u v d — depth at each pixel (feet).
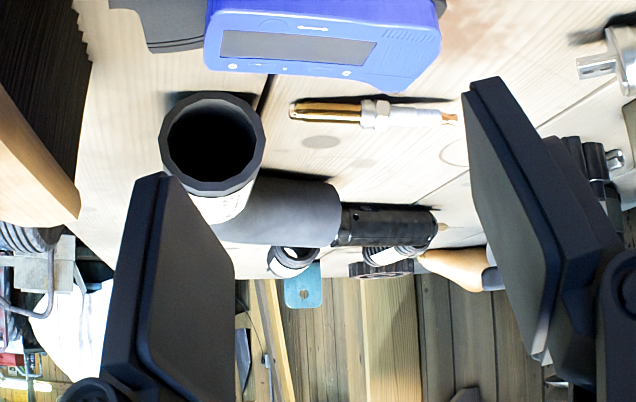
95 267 9.001
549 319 0.213
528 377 2.441
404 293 3.810
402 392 3.602
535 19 0.535
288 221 1.032
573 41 0.578
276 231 1.029
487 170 0.254
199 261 0.292
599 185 0.946
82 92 0.557
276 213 1.015
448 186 1.266
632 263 0.173
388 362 3.637
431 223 1.424
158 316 0.223
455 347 3.234
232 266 0.347
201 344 0.260
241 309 15.457
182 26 0.468
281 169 1.062
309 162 1.028
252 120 0.694
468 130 0.276
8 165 0.329
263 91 0.781
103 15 0.485
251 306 10.529
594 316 0.175
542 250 0.183
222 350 0.286
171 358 0.223
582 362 0.189
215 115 0.742
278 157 0.988
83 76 0.543
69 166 0.514
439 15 0.473
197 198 0.683
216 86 0.682
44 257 6.415
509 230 0.236
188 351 0.242
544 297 0.197
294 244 1.090
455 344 3.237
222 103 0.704
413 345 3.721
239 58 0.458
